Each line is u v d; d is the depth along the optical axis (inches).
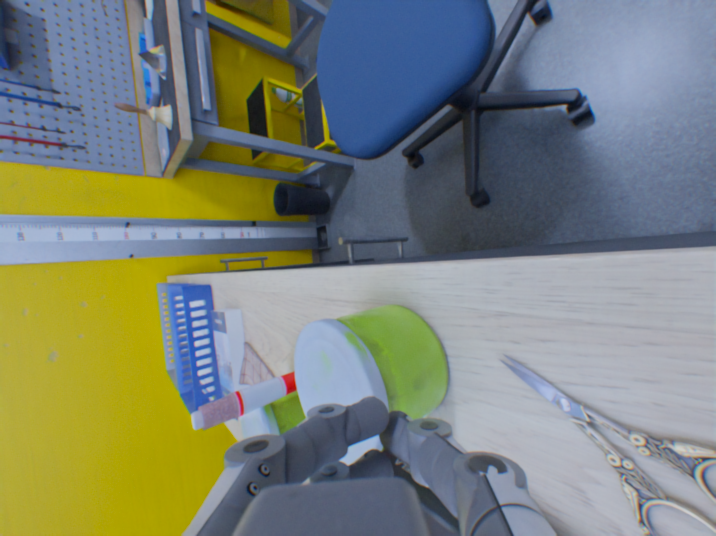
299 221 70.87
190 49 39.81
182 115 37.24
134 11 49.13
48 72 42.13
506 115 37.33
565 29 31.92
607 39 29.42
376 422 4.54
